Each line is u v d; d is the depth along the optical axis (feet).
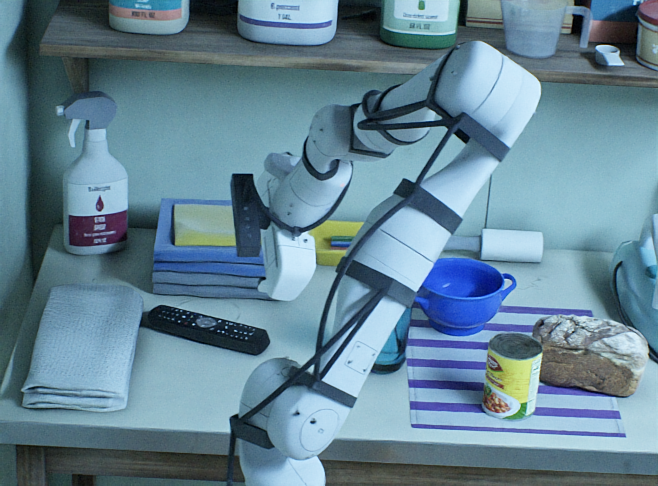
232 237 8.755
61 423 7.671
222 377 8.100
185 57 8.187
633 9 8.529
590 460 7.712
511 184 9.381
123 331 8.232
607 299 9.013
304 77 9.104
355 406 7.933
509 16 8.668
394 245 6.188
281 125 9.230
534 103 6.247
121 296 8.451
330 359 6.147
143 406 7.833
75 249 9.114
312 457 6.311
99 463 7.916
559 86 9.117
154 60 8.194
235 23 8.563
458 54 6.233
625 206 9.437
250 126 9.234
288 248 7.539
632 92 9.130
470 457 7.708
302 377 6.204
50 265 9.019
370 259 6.202
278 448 6.265
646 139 9.254
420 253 6.211
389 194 9.414
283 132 9.249
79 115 8.816
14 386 7.925
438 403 7.990
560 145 9.273
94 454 7.894
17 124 8.835
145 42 8.251
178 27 8.357
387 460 7.718
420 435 7.741
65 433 7.663
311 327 8.576
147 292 8.811
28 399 7.747
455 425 7.827
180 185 9.396
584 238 9.529
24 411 7.739
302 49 8.278
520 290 9.052
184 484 10.300
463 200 6.242
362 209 9.456
